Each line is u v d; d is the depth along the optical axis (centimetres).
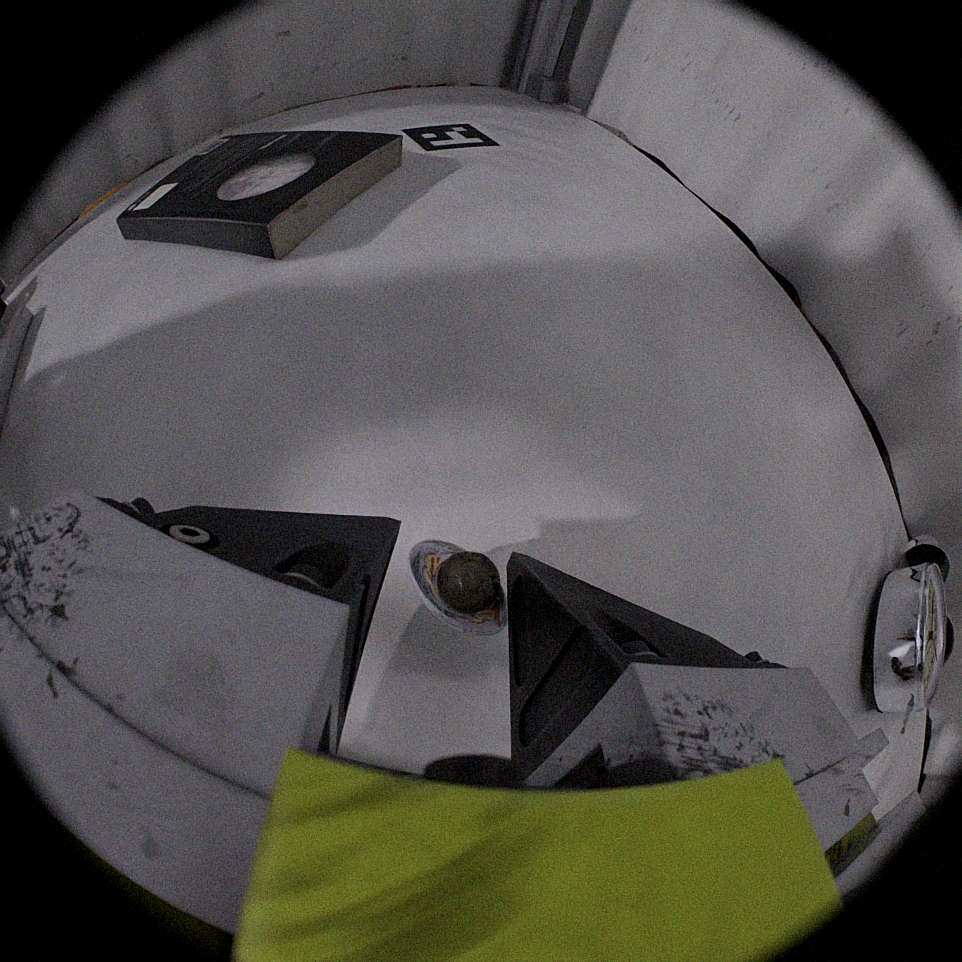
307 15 11.6
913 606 11.2
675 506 14.7
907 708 9.4
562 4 15.7
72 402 11.4
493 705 11.5
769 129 14.7
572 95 29.5
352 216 17.2
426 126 22.7
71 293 13.1
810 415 18.6
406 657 11.6
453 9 16.9
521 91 30.3
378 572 6.1
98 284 13.6
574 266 18.1
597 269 18.4
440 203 18.5
